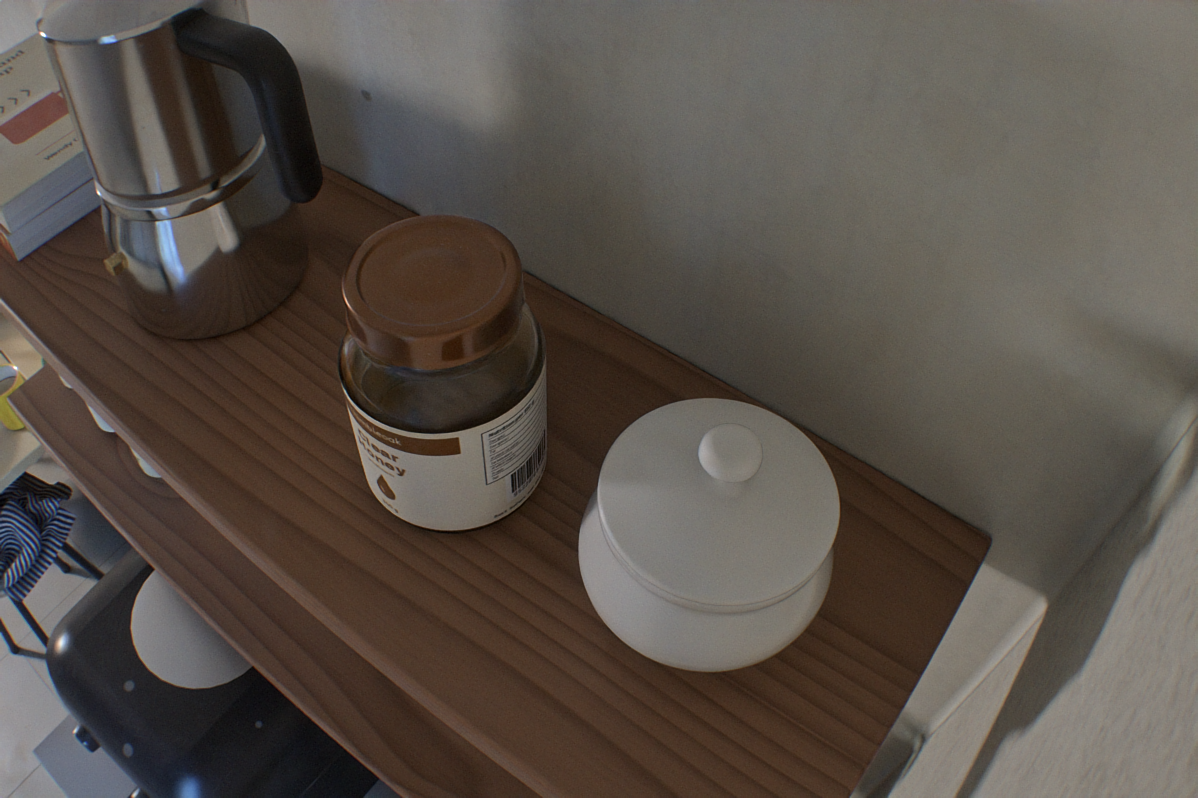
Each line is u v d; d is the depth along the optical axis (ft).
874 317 1.116
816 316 1.179
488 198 1.454
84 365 1.367
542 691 1.065
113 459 2.369
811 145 1.015
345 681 2.009
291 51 1.529
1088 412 0.981
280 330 1.417
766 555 0.914
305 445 1.280
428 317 0.957
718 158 1.116
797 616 0.964
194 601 2.116
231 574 2.167
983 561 1.251
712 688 1.070
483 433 1.038
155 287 1.305
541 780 0.999
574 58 1.153
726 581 0.903
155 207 1.210
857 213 1.035
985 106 0.842
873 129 0.948
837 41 0.905
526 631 1.114
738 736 1.032
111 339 1.403
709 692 1.067
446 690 1.062
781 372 1.287
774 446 0.992
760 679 1.077
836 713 1.048
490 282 0.991
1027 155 0.844
